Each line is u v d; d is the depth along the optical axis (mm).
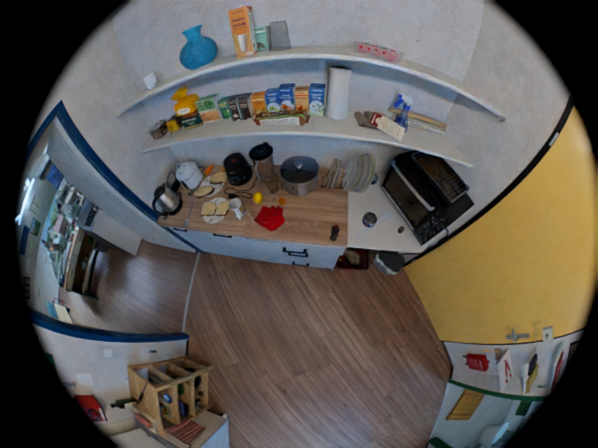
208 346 1378
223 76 640
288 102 726
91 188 655
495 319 654
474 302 858
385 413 1022
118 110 486
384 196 1126
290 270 1744
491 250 678
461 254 929
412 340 1379
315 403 1143
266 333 1473
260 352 1387
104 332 474
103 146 477
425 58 440
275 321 1526
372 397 1139
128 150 691
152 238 1620
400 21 313
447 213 691
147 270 1706
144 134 788
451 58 377
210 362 1300
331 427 990
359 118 727
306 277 1712
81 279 1179
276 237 1012
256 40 424
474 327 857
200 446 394
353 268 1523
